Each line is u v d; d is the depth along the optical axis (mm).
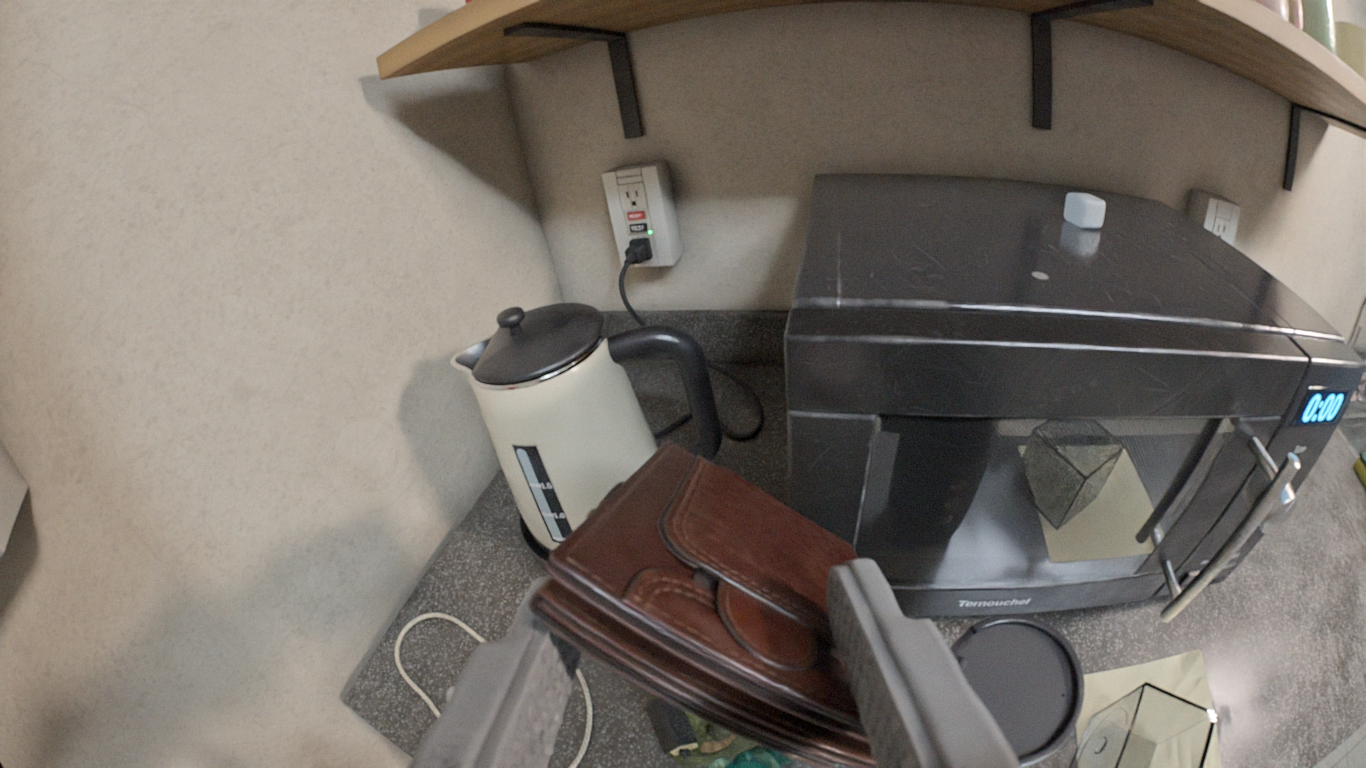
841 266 245
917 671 59
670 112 503
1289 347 106
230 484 224
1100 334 157
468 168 483
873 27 385
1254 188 266
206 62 155
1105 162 367
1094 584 232
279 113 239
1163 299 167
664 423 575
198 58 147
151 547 142
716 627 81
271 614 237
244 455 240
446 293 472
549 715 68
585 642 77
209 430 210
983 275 215
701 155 525
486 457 543
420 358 439
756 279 601
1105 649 223
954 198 345
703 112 494
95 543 94
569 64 492
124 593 107
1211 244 223
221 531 208
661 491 135
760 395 594
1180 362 136
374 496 373
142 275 148
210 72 162
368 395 372
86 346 104
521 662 70
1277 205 250
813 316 205
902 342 180
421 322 438
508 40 340
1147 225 265
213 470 210
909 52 389
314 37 247
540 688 69
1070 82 336
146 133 126
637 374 678
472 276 511
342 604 314
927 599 282
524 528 429
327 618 294
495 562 417
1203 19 123
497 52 378
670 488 141
